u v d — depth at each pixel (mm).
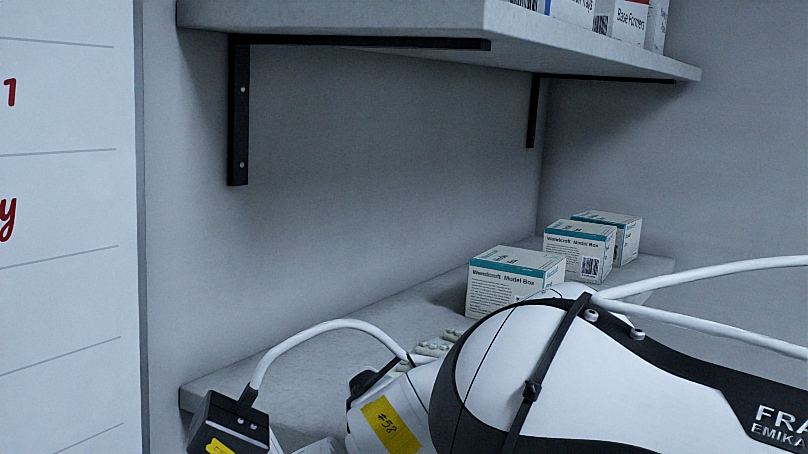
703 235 1253
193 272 630
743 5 1167
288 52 694
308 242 770
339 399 627
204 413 396
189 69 590
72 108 490
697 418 259
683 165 1253
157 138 572
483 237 1193
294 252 752
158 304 600
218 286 660
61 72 479
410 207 957
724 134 1211
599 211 1276
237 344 696
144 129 560
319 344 755
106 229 530
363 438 407
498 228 1245
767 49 1158
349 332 797
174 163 592
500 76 1150
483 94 1104
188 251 621
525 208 1350
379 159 870
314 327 421
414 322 843
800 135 1152
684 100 1237
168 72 571
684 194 1260
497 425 281
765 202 1193
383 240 908
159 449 627
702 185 1242
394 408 413
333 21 489
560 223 1134
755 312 1227
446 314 880
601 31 931
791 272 1188
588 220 1191
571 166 1360
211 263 647
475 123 1095
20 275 476
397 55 868
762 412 255
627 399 271
